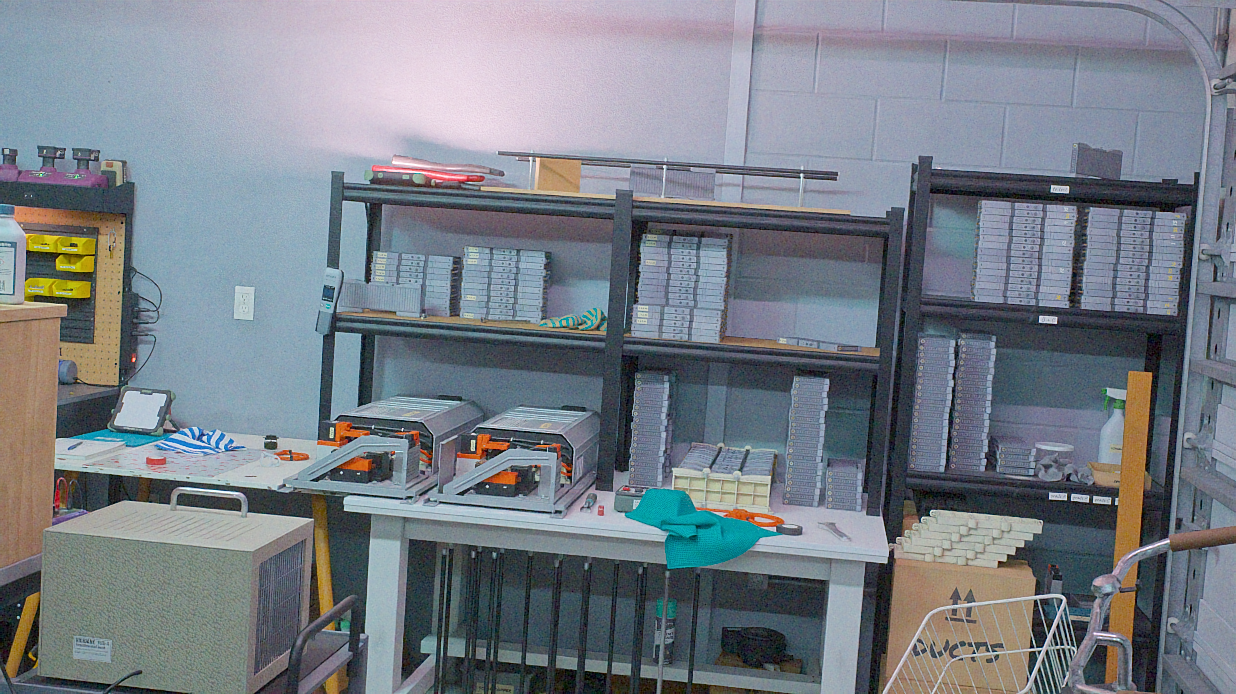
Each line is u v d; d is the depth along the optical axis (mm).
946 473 4359
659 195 4598
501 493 4102
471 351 5029
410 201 4534
